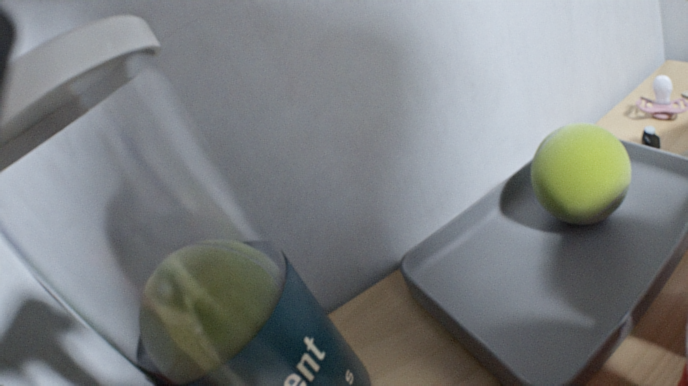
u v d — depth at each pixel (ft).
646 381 0.362
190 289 0.347
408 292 0.760
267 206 0.717
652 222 0.528
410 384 0.574
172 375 0.345
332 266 0.832
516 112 0.858
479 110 0.813
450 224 0.740
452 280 0.684
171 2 0.510
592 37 0.867
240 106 0.623
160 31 0.523
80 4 0.452
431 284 0.702
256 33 0.581
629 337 0.431
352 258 0.844
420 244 0.729
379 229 0.839
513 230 0.713
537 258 0.621
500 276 0.633
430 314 0.683
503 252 0.678
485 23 0.727
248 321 0.353
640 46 0.980
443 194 0.870
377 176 0.781
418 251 0.731
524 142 0.909
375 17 0.641
